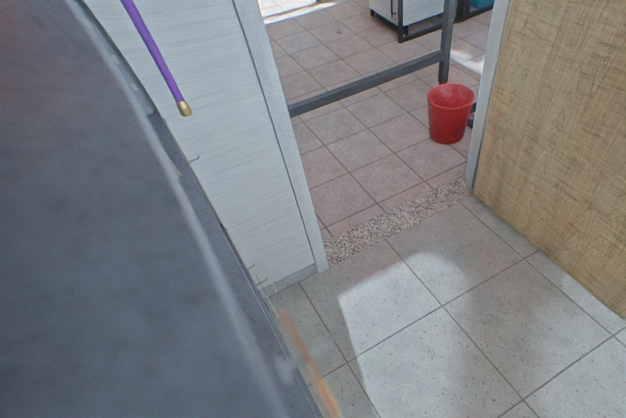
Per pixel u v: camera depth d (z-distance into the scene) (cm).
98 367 13.0
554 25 123.0
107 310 14.4
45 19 28.0
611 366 140.9
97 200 18.0
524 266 169.4
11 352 13.6
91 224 17.1
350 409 135.3
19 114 21.9
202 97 100.1
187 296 14.6
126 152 20.2
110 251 16.1
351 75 279.7
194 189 76.8
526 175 159.6
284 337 153.5
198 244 16.2
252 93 105.8
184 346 13.3
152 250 16.1
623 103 115.3
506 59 142.8
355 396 137.9
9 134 20.9
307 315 159.1
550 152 144.1
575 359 142.9
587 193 138.4
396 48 301.7
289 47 310.3
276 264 155.1
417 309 158.4
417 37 310.5
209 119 104.4
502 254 174.0
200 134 105.7
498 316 154.9
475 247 177.2
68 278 15.4
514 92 146.1
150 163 19.6
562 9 119.5
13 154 19.9
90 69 25.1
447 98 225.5
